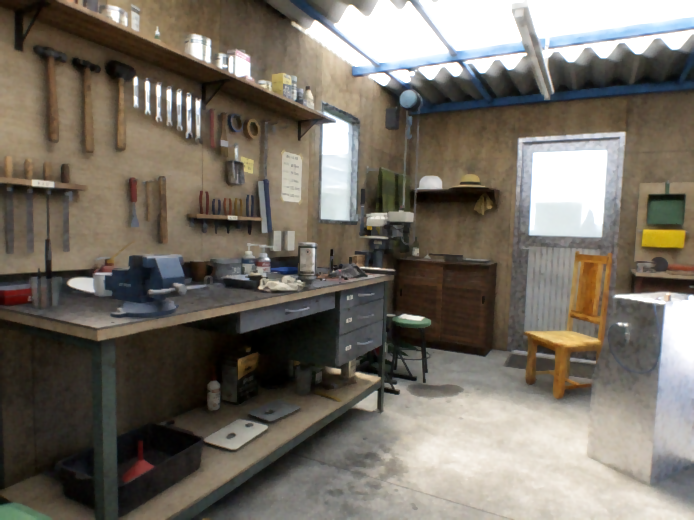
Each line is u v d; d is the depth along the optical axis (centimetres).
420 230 471.7
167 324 131.0
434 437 248.4
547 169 418.8
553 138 408.9
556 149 413.3
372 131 392.9
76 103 165.5
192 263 210.8
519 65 353.2
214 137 226.6
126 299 132.0
